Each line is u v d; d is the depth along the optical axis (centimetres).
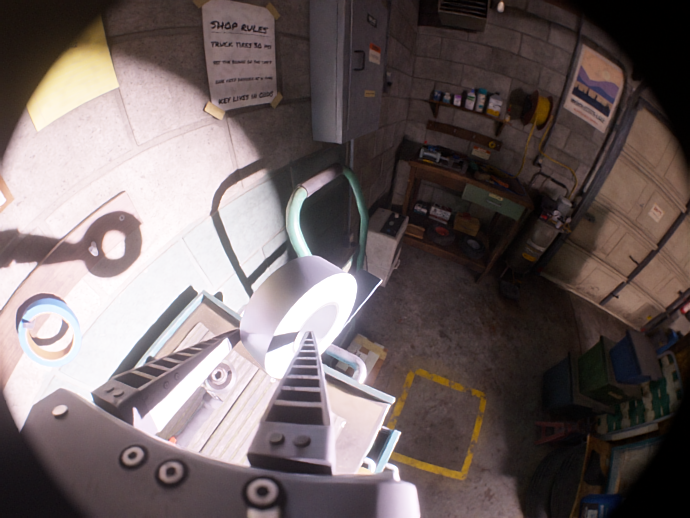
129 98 15.5
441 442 92.4
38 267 10.5
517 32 57.2
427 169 125.4
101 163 16.9
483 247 161.2
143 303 32.9
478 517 56.0
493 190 111.2
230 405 28.1
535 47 58.1
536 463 70.0
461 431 95.4
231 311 39.0
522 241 145.3
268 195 58.3
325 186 86.1
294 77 43.0
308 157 67.9
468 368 122.6
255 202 54.8
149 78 16.2
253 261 63.9
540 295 163.8
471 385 114.5
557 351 122.7
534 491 52.5
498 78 92.9
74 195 14.6
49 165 9.0
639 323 112.6
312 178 37.9
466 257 163.9
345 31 33.7
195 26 15.7
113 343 26.8
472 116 126.5
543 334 135.1
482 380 116.0
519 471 69.9
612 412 53.7
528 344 130.5
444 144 156.5
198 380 8.5
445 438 93.7
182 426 24.1
